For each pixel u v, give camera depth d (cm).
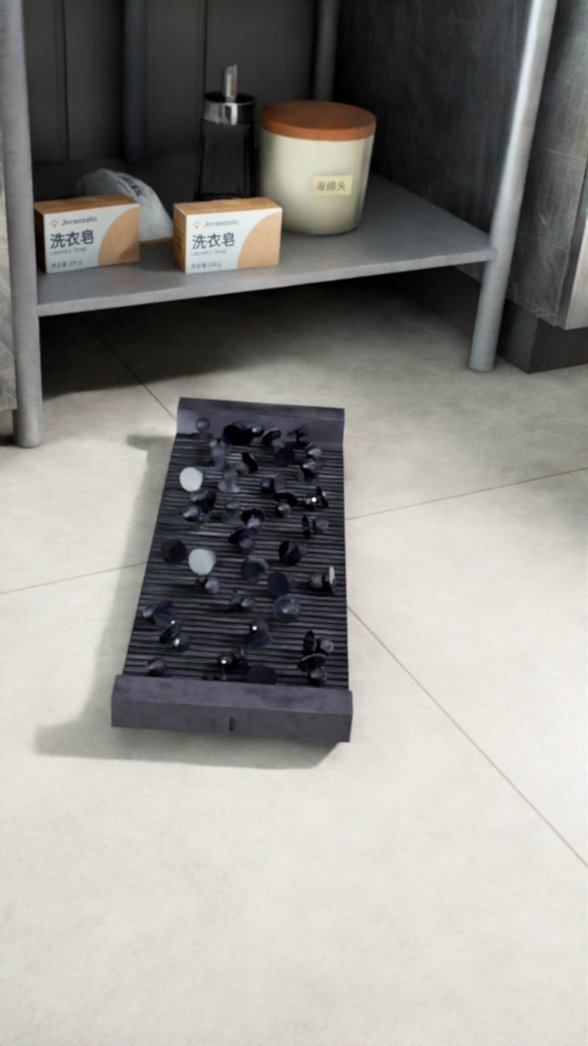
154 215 139.0
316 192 140.1
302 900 80.1
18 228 116.3
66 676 97.6
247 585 105.3
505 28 141.4
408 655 102.5
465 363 153.2
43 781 87.7
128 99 158.7
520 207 144.9
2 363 115.2
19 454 127.2
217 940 77.0
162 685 89.7
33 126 160.6
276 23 168.4
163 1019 72.1
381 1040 71.9
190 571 106.6
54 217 125.9
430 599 109.6
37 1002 72.6
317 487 116.3
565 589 112.2
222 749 91.6
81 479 123.7
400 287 172.7
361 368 150.2
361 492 124.8
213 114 143.7
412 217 151.6
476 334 149.7
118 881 80.5
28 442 128.1
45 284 126.1
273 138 139.6
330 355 152.9
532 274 145.3
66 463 126.2
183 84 166.7
